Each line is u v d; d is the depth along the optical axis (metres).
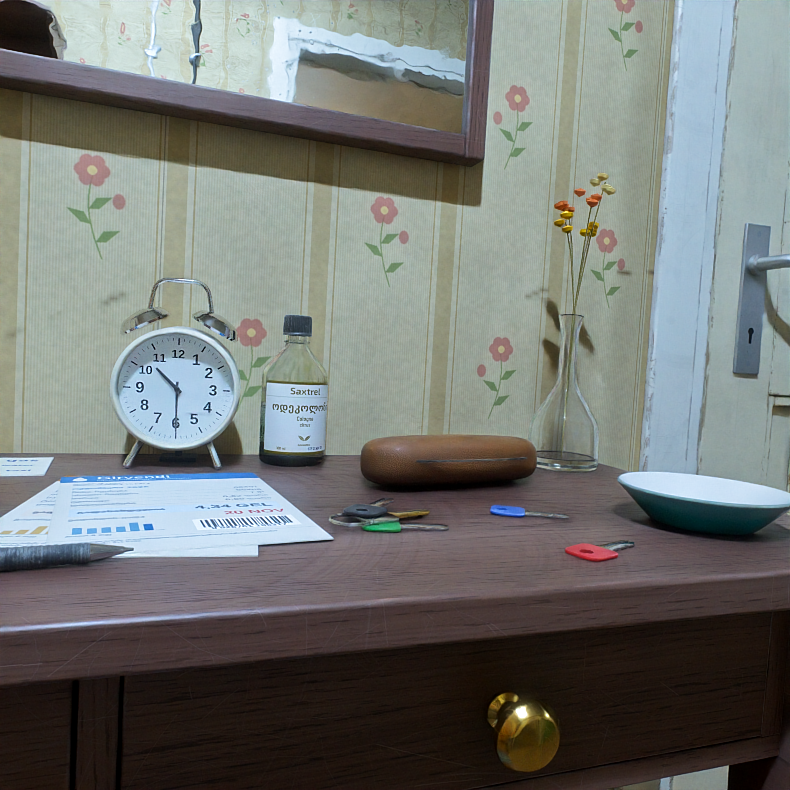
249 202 0.600
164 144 0.573
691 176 0.750
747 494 0.448
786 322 0.829
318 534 0.345
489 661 0.322
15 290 0.543
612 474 0.617
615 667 0.348
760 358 0.819
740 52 0.776
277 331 0.617
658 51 0.736
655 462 0.761
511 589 0.283
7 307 0.542
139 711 0.269
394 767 0.309
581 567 0.320
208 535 0.332
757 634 0.381
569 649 0.338
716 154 0.774
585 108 0.710
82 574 0.270
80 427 0.567
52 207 0.548
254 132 0.598
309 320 0.568
